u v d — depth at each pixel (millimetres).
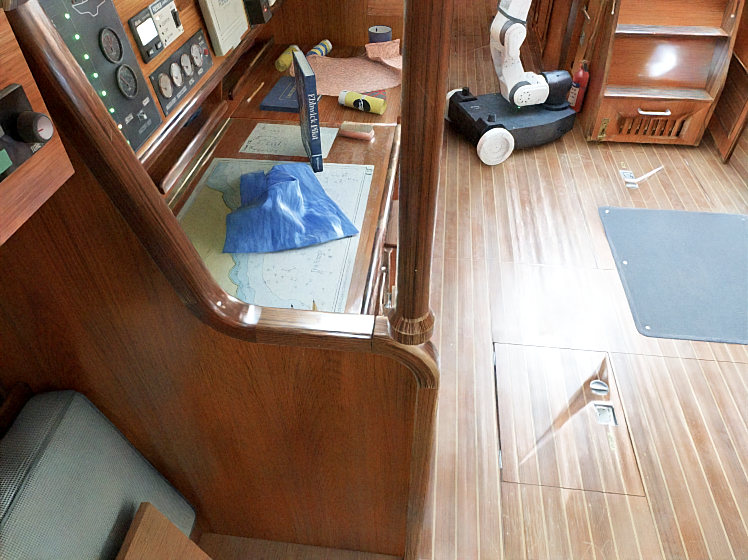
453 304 2157
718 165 2932
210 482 1021
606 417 1784
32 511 711
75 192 580
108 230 612
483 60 4089
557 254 2383
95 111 521
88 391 852
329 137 1455
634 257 2359
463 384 1867
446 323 2081
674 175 2860
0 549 661
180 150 1409
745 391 1837
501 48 2798
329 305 981
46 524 726
